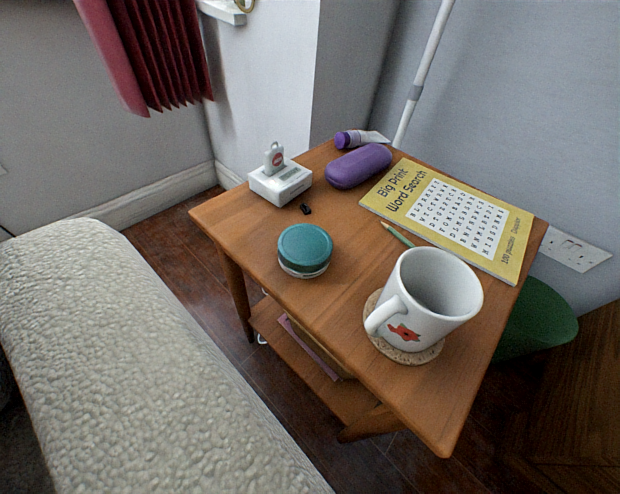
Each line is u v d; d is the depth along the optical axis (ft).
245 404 0.763
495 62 2.140
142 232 3.622
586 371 2.120
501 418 2.553
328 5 1.826
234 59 2.625
